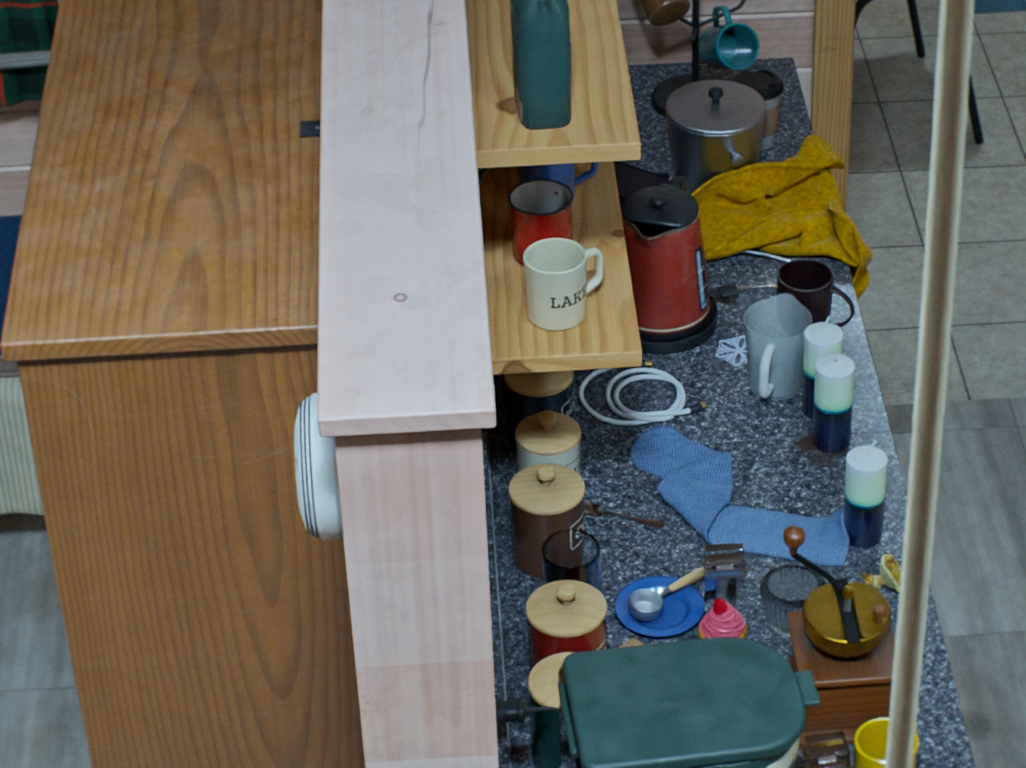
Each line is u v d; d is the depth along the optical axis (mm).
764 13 4950
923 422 574
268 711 2963
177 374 2680
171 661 2911
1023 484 5363
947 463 5424
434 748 2449
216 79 3021
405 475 2256
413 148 2522
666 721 3104
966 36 518
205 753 2997
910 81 6600
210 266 2729
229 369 2680
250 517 2795
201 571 2836
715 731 3088
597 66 3491
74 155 2905
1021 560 5181
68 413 2702
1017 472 5394
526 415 3995
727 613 3659
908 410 5566
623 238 3742
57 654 5052
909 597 604
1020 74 6616
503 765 3392
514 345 3552
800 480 3978
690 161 4520
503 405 4142
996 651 4981
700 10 4932
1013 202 6166
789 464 4008
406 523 2287
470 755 2457
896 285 5918
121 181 2860
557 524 3761
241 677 2930
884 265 5980
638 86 4873
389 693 2405
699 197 4528
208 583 2846
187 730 2974
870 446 3809
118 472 2751
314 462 2311
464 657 2383
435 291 2338
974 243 6038
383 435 2230
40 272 2730
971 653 4979
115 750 2988
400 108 2579
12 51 4758
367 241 2402
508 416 4031
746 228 4440
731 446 4046
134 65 3053
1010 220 6108
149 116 2963
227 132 2931
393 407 2211
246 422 2721
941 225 543
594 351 3537
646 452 4026
